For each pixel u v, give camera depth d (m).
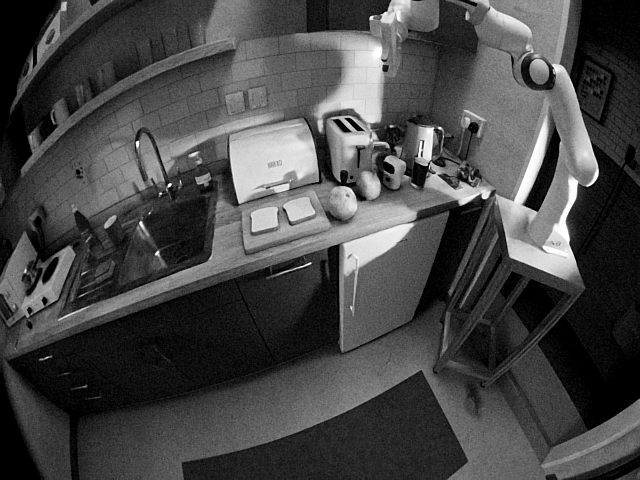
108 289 0.574
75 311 0.477
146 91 0.650
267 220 0.757
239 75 0.826
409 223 0.917
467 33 0.775
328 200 0.782
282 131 0.907
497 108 0.899
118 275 0.611
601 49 0.882
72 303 0.501
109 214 0.816
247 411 1.165
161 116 0.750
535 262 0.676
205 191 0.943
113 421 0.891
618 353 1.195
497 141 0.962
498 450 0.993
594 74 1.086
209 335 0.855
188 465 0.888
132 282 0.599
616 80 0.869
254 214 0.777
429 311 1.648
